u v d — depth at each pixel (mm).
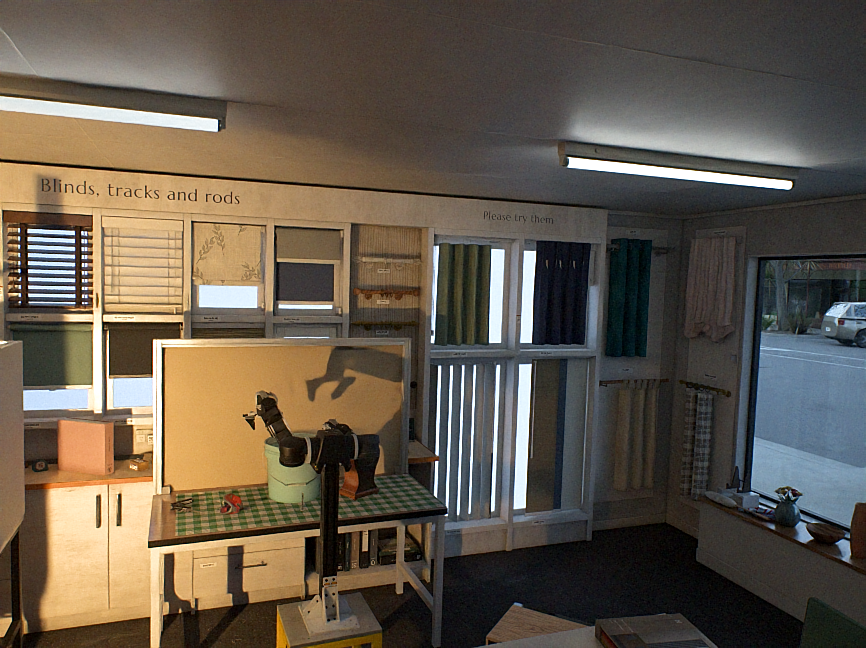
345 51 1580
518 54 1565
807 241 3917
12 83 1877
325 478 2554
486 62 1628
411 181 3627
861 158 2648
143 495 3339
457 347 4333
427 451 3973
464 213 4143
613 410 4832
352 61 1651
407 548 3983
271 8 1339
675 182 3389
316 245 3860
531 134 2398
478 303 4319
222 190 3638
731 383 4459
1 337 3349
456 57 1599
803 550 3614
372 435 2608
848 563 3348
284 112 2185
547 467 4553
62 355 3525
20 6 1368
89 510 3258
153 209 3526
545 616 3218
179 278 3664
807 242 3917
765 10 1278
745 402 4421
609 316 4694
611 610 3672
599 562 4304
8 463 2728
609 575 4115
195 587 3463
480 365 4343
